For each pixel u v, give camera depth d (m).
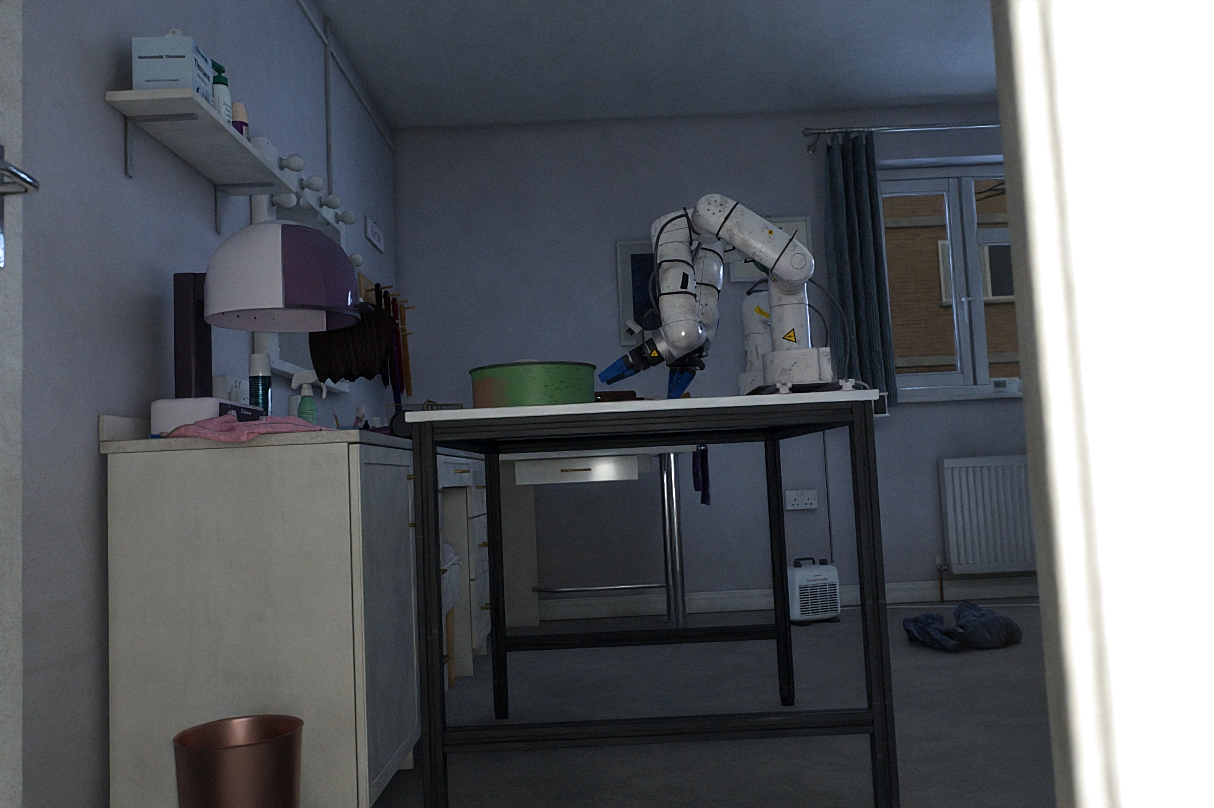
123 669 1.726
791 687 2.611
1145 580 0.198
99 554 1.745
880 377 4.270
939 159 4.603
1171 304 0.194
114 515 1.747
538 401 1.772
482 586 3.446
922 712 2.473
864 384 1.990
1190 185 0.196
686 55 3.917
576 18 3.556
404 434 2.422
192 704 1.722
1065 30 0.220
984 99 4.553
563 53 3.844
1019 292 0.860
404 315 4.292
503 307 4.510
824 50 3.932
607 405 1.698
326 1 3.345
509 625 4.255
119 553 1.742
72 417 1.677
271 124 2.818
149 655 1.728
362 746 1.720
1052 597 0.821
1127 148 0.197
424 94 4.182
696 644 3.604
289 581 1.740
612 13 3.531
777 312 2.010
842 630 3.756
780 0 3.494
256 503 1.750
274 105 2.853
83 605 1.683
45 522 1.580
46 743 1.554
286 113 2.965
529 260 4.528
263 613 1.735
